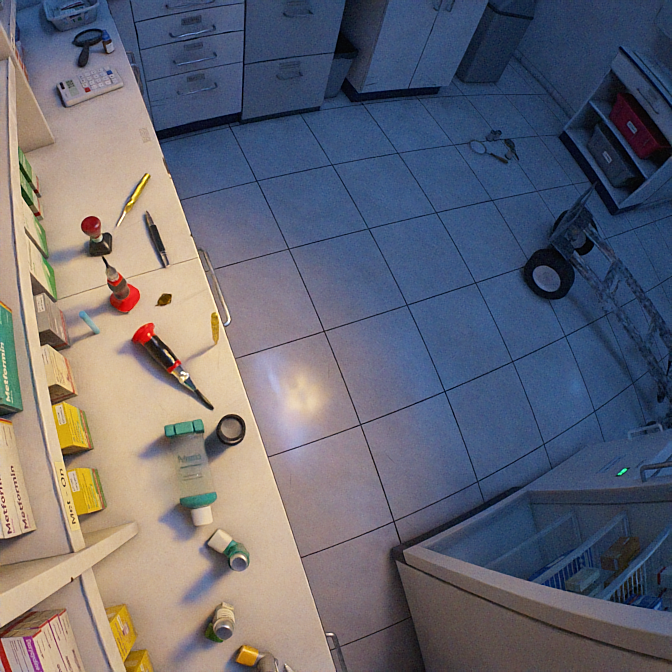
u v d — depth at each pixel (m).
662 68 1.102
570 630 0.448
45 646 0.266
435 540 1.192
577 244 1.626
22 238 0.473
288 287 1.713
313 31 1.516
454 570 0.898
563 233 1.496
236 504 0.576
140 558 0.556
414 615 1.212
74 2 1.010
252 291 1.714
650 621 0.279
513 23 1.632
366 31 1.641
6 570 0.302
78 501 0.499
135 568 0.551
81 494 0.502
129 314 0.677
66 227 0.739
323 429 1.523
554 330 1.594
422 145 1.954
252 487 0.583
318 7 1.394
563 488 1.028
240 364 1.618
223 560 0.551
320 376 1.588
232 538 0.561
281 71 1.713
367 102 2.067
